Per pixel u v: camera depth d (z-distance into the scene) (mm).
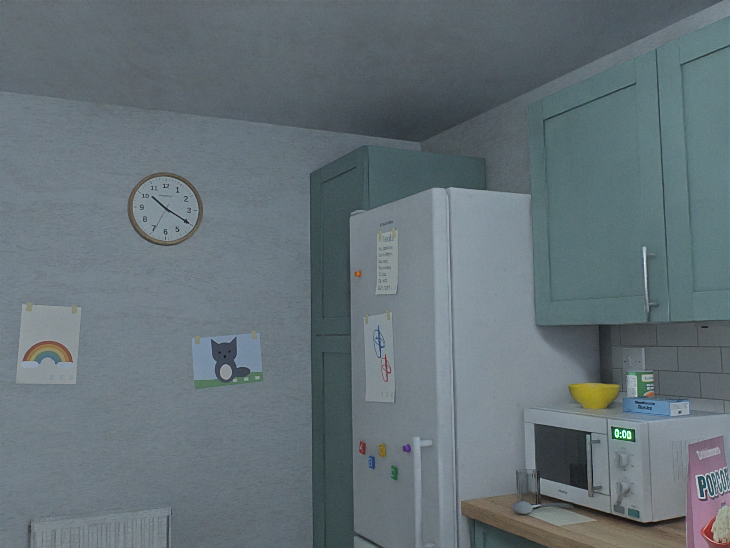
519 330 2306
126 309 2917
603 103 2076
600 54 2501
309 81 2724
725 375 2058
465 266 2234
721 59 1737
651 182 1905
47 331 2779
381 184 2850
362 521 2569
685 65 1829
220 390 3060
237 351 3106
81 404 2812
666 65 1871
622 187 2004
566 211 2201
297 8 2115
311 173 3308
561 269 2214
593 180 2103
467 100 2974
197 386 3012
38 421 2740
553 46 2425
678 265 1822
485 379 2232
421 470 2223
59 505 2748
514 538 1951
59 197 2840
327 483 3074
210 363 3050
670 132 1855
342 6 2106
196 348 3029
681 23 2233
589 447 1907
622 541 1693
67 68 2557
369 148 2840
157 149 3027
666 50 1873
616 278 2015
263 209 3215
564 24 2253
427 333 2213
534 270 2313
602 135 2076
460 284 2220
